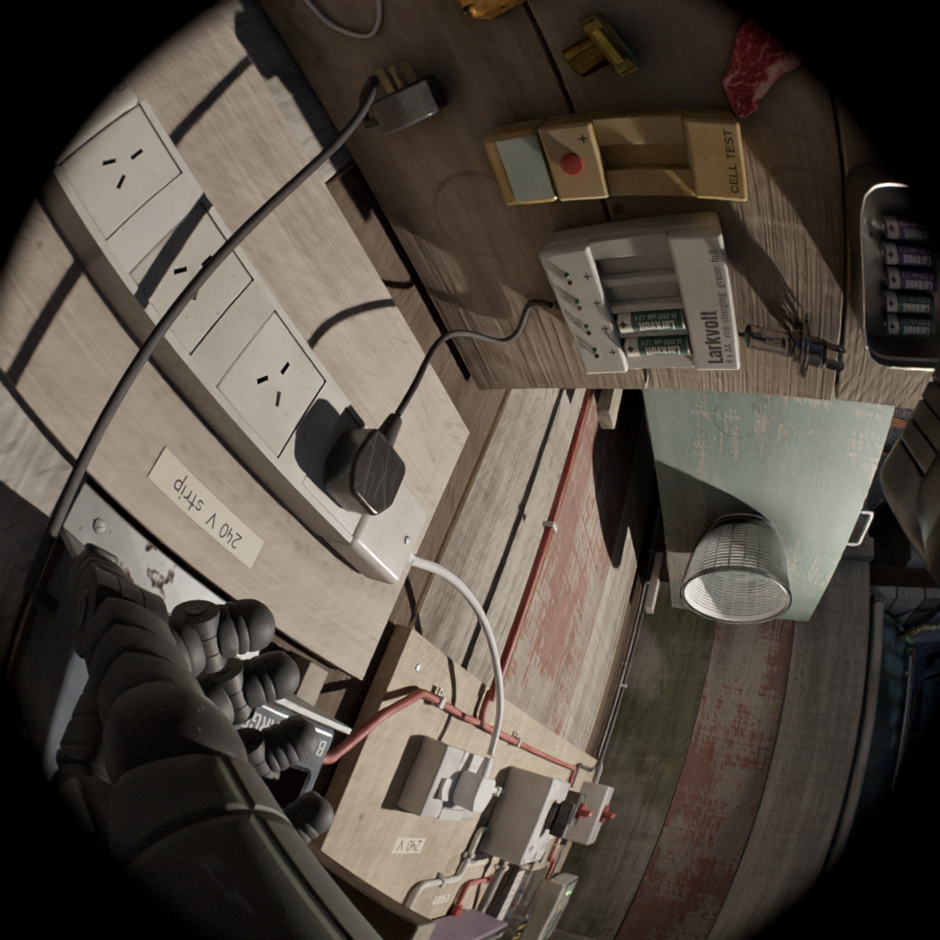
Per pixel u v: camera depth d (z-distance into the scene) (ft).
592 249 0.951
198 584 0.816
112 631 0.169
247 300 0.710
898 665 3.436
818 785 2.808
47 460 0.537
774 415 2.152
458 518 1.671
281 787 0.627
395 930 0.544
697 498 2.979
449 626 1.659
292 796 0.645
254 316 0.727
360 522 1.004
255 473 0.879
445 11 0.645
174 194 0.539
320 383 0.878
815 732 3.157
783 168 0.655
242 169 0.745
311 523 0.978
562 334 1.321
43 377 0.471
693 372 1.219
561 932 2.949
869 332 0.803
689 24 0.499
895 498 0.477
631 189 0.806
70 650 0.357
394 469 0.948
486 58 0.730
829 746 2.979
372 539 1.030
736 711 3.740
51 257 0.436
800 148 0.593
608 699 3.990
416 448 1.331
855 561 3.858
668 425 2.584
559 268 1.011
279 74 0.810
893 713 3.148
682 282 0.900
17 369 0.420
